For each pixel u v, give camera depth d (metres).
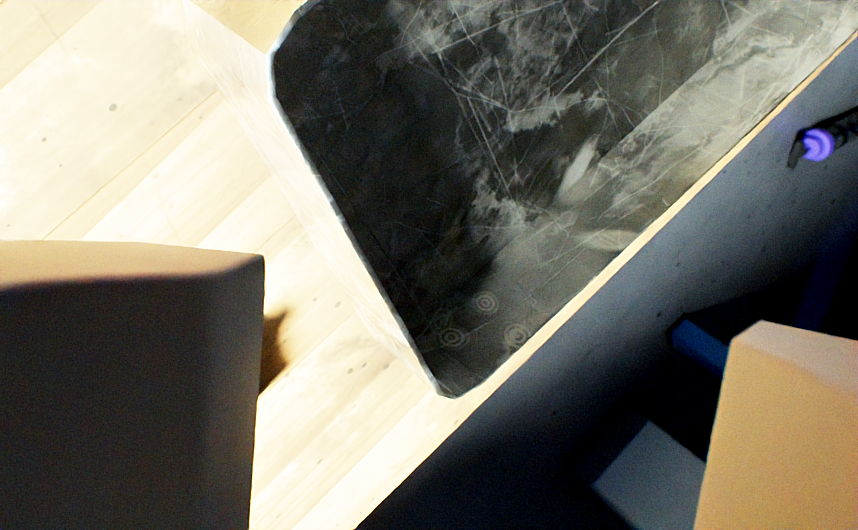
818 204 2.750
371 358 0.305
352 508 0.344
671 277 2.425
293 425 0.299
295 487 0.316
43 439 0.053
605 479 2.542
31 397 0.052
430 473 2.194
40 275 0.052
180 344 0.063
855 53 2.411
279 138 0.205
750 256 2.649
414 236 0.284
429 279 0.299
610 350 2.426
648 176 0.314
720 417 0.063
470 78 0.264
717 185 2.325
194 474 0.067
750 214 2.515
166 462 0.064
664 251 2.332
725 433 0.061
